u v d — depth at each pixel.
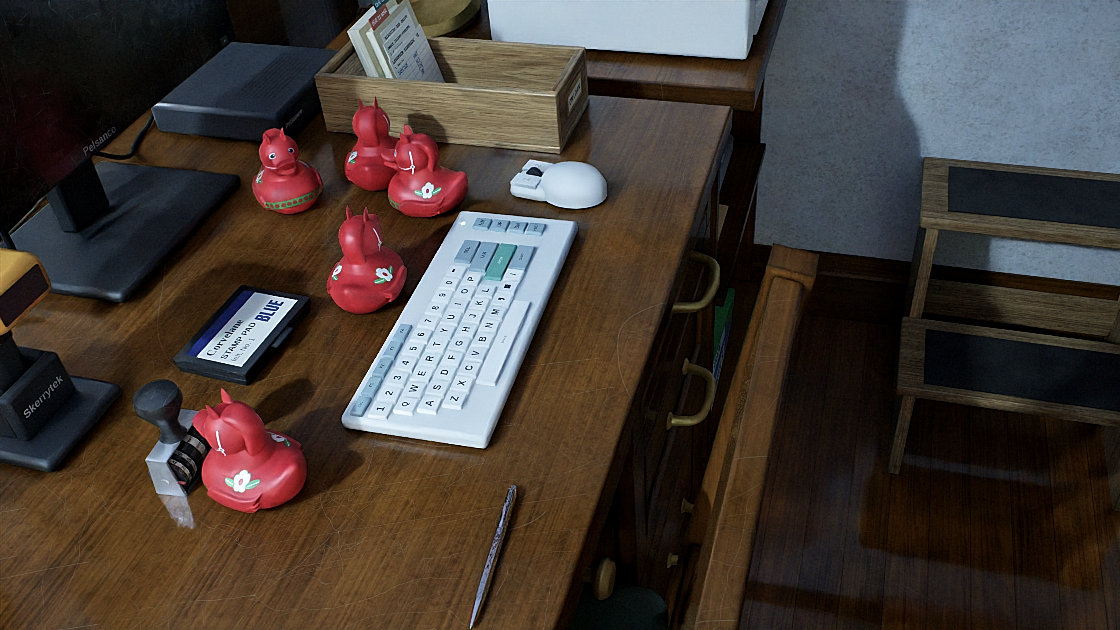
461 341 0.902
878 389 1.912
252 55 1.327
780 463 1.789
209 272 1.040
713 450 0.862
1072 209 1.597
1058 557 1.604
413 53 1.223
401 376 0.872
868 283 1.998
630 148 1.173
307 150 1.218
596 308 0.956
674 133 1.193
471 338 0.908
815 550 1.644
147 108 1.089
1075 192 1.632
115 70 1.035
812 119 1.830
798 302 0.709
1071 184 1.650
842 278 2.008
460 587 0.727
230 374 0.899
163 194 1.132
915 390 1.617
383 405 0.846
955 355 1.664
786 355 0.667
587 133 1.206
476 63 1.262
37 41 0.932
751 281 2.063
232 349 0.919
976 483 1.727
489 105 1.159
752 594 1.589
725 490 0.584
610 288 0.978
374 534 0.768
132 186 1.150
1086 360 1.636
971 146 1.777
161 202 1.119
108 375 0.928
